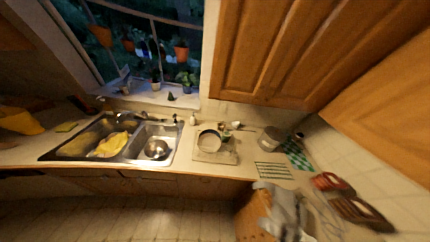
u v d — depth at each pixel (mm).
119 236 1209
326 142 1002
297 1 457
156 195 1309
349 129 625
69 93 1152
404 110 510
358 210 715
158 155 1093
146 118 1152
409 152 491
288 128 1323
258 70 617
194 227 1294
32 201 1378
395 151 512
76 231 1229
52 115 1082
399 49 567
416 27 538
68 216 1296
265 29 504
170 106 1173
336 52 559
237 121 1264
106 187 1142
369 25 510
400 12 492
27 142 890
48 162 802
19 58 981
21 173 871
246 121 1282
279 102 741
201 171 852
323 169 1005
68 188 1124
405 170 494
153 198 1435
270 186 795
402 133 506
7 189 1061
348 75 643
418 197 673
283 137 971
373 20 501
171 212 1359
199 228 1294
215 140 911
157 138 1242
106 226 1250
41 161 804
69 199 1387
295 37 519
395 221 722
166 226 1276
